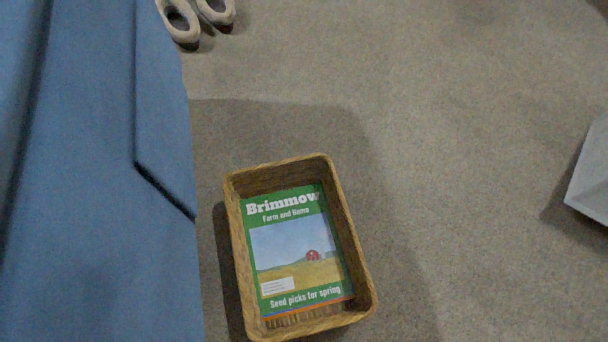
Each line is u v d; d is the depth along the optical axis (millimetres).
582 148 794
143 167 373
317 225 730
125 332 286
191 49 1004
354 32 1029
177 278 439
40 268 210
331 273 683
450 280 698
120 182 330
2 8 210
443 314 670
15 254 202
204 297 699
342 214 663
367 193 791
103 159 308
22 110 212
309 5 1091
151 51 483
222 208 786
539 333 650
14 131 200
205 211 784
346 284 672
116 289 285
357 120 884
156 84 473
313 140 861
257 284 678
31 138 237
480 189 786
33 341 194
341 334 660
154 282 364
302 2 1099
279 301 663
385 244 736
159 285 376
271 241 717
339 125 879
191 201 539
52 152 245
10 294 192
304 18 1064
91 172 283
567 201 686
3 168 185
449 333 654
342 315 619
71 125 270
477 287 690
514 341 646
